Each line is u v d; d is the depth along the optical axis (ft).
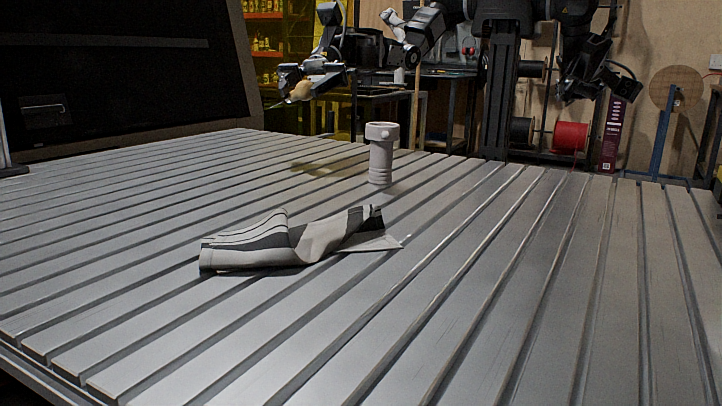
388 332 1.270
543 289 1.537
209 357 1.140
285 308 1.372
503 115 3.995
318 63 3.104
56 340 1.177
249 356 1.153
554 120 16.658
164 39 4.917
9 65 3.634
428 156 3.482
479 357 1.172
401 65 3.750
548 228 2.083
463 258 1.748
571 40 3.664
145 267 1.596
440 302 1.512
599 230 2.076
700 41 14.056
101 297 1.394
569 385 1.075
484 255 1.780
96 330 1.236
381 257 1.745
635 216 2.280
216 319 1.303
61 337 1.190
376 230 1.969
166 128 4.905
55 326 1.236
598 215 2.278
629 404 1.015
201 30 5.372
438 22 3.907
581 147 14.865
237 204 2.278
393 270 1.635
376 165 2.662
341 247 1.801
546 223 2.145
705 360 1.214
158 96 4.829
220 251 1.579
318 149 3.609
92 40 4.234
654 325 1.329
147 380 1.059
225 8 5.729
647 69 14.922
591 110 16.010
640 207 2.562
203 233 1.908
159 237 1.885
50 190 2.419
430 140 16.468
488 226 2.086
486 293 1.494
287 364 1.126
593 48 2.703
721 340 1.257
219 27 5.627
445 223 2.107
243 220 2.100
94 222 1.987
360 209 1.897
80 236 1.835
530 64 15.034
